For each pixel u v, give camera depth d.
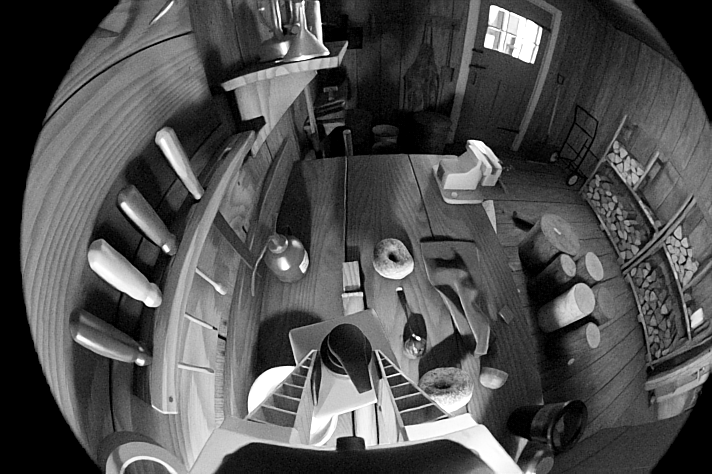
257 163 0.485
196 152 0.233
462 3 0.971
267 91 0.316
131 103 0.087
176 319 0.140
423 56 1.445
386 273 0.442
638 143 1.014
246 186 0.402
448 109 2.009
